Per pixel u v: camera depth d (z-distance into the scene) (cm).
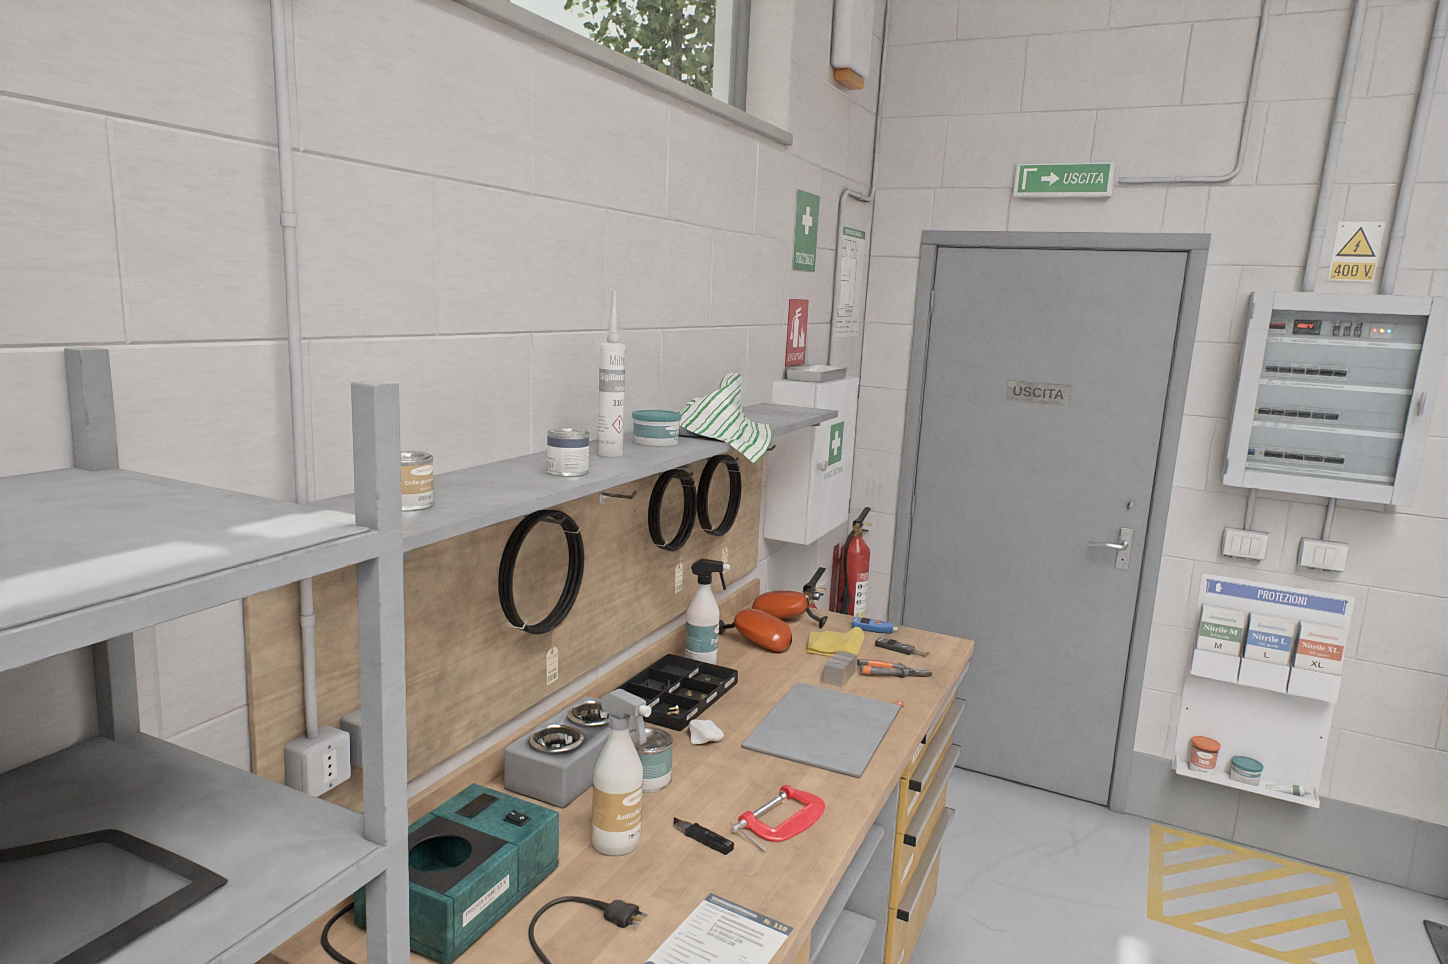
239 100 115.6
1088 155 315.8
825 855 158.9
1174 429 316.3
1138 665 333.8
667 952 134.1
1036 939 274.9
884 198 348.3
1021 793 355.5
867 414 364.7
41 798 95.7
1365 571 300.2
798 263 288.7
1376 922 292.0
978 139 330.4
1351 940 282.8
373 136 134.7
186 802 96.0
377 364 140.8
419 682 156.2
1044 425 336.1
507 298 166.0
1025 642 351.8
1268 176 294.6
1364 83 280.6
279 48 115.7
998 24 321.7
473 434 162.6
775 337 281.0
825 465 282.8
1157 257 311.7
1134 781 342.4
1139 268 314.6
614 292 174.4
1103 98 311.2
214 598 70.0
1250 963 270.2
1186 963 268.6
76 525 80.1
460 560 161.5
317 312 129.8
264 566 73.6
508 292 166.1
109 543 75.5
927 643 258.9
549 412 181.8
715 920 141.3
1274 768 320.9
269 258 122.0
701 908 143.8
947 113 333.6
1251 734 322.3
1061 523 339.0
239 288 118.7
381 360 141.4
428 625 156.3
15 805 94.4
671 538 232.7
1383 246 284.7
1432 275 281.0
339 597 138.1
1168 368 315.6
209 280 115.0
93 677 108.7
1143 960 268.7
